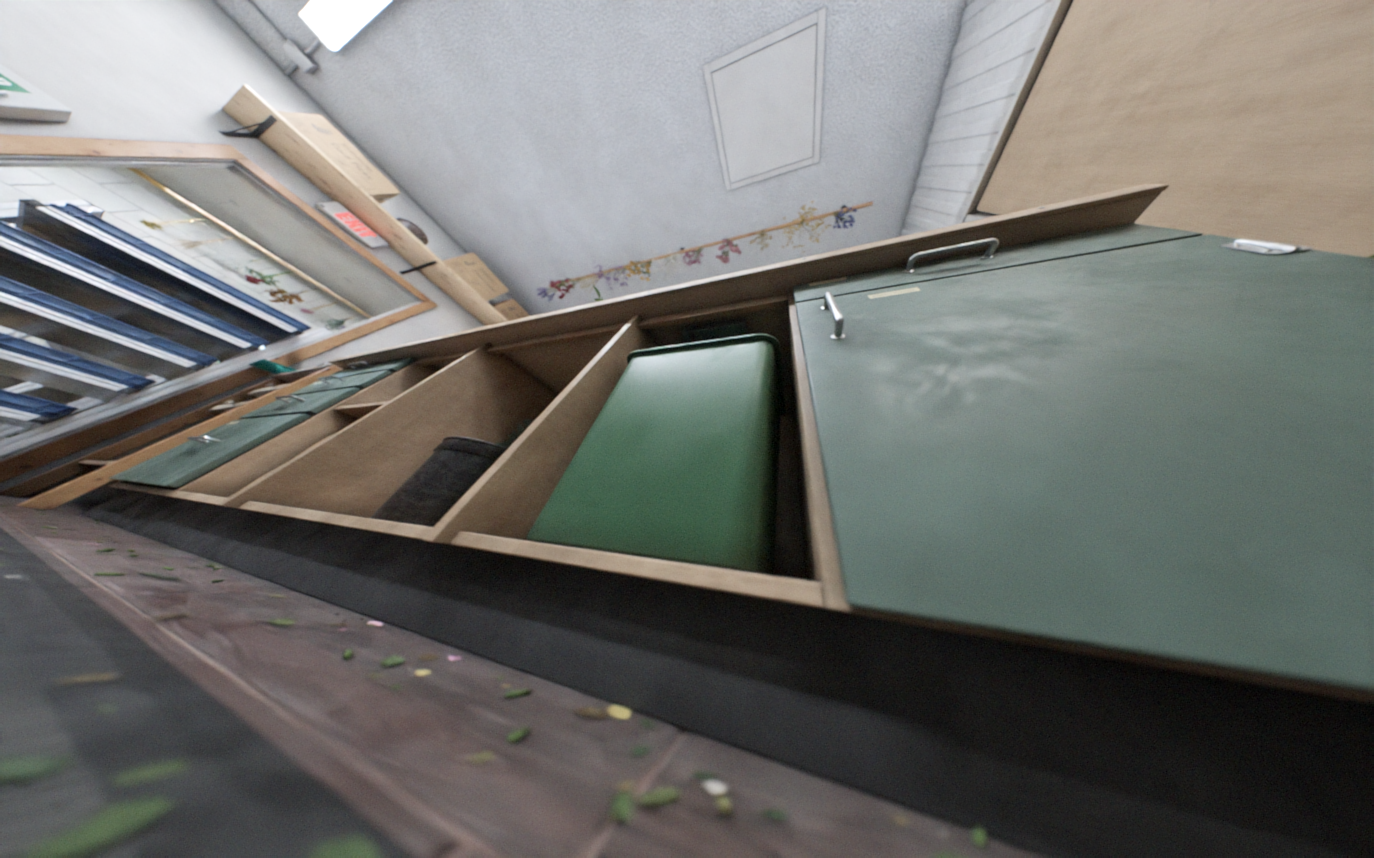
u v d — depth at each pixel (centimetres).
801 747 15.8
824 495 23.8
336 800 9.9
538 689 19.8
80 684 13.2
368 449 65.5
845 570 17.6
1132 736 13.6
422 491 59.8
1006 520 17.5
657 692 19.1
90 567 32.1
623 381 53.0
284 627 23.8
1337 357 20.1
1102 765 13.2
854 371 32.7
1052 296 34.4
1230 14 52.2
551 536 30.9
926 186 155.5
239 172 148.2
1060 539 16.1
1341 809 11.3
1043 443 20.7
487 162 187.0
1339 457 15.8
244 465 71.7
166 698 13.2
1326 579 12.7
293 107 163.4
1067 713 14.5
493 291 243.0
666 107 153.6
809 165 166.9
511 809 10.6
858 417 27.1
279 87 159.2
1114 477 17.8
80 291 95.0
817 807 12.9
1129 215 44.2
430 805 10.5
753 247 212.5
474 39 141.5
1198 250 34.2
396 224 183.9
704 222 201.7
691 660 20.0
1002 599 14.8
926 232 51.4
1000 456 20.7
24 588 22.9
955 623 14.7
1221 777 12.3
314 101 171.1
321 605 30.9
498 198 205.8
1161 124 62.4
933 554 17.1
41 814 8.0
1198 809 11.9
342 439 61.8
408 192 210.4
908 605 15.6
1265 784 12.0
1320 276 26.3
